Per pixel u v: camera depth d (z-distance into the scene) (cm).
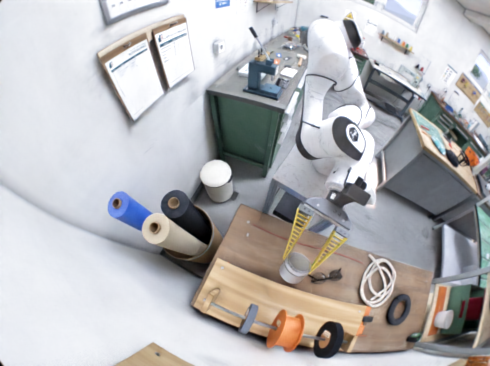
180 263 134.3
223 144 164.3
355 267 57.1
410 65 178.4
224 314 46.6
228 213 158.4
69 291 16.7
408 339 33.9
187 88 90.9
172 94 81.9
